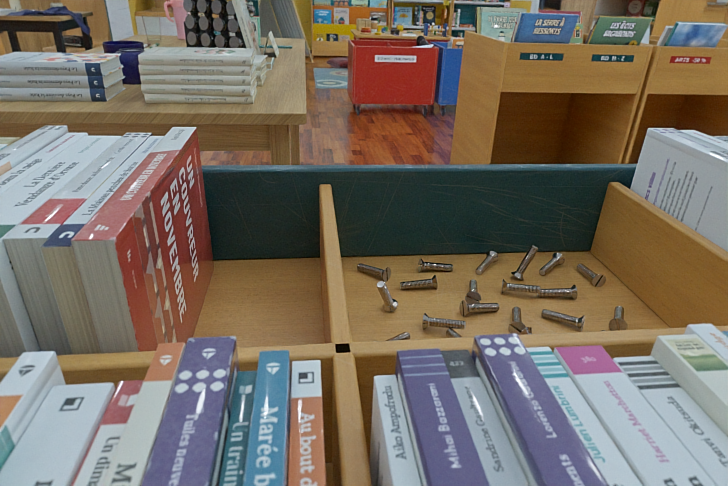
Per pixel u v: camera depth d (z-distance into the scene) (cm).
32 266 26.7
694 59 227.7
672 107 299.2
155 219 31.8
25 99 109.0
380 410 20.3
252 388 21.4
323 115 424.8
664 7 415.0
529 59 219.5
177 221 37.2
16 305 27.0
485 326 43.9
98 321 27.1
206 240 47.5
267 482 16.0
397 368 22.1
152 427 17.8
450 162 300.1
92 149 39.3
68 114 102.8
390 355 27.3
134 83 129.7
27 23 332.4
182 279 38.2
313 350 27.2
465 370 22.5
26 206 29.4
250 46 154.2
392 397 20.9
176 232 36.8
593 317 45.7
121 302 26.7
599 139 262.6
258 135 114.4
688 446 19.1
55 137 41.3
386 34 560.8
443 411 19.0
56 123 108.3
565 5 892.6
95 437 18.8
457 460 17.0
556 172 52.1
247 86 112.0
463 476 16.5
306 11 752.6
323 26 737.2
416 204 52.0
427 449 17.4
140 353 26.5
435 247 54.6
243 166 49.0
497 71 223.5
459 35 777.5
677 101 297.8
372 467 23.3
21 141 38.9
